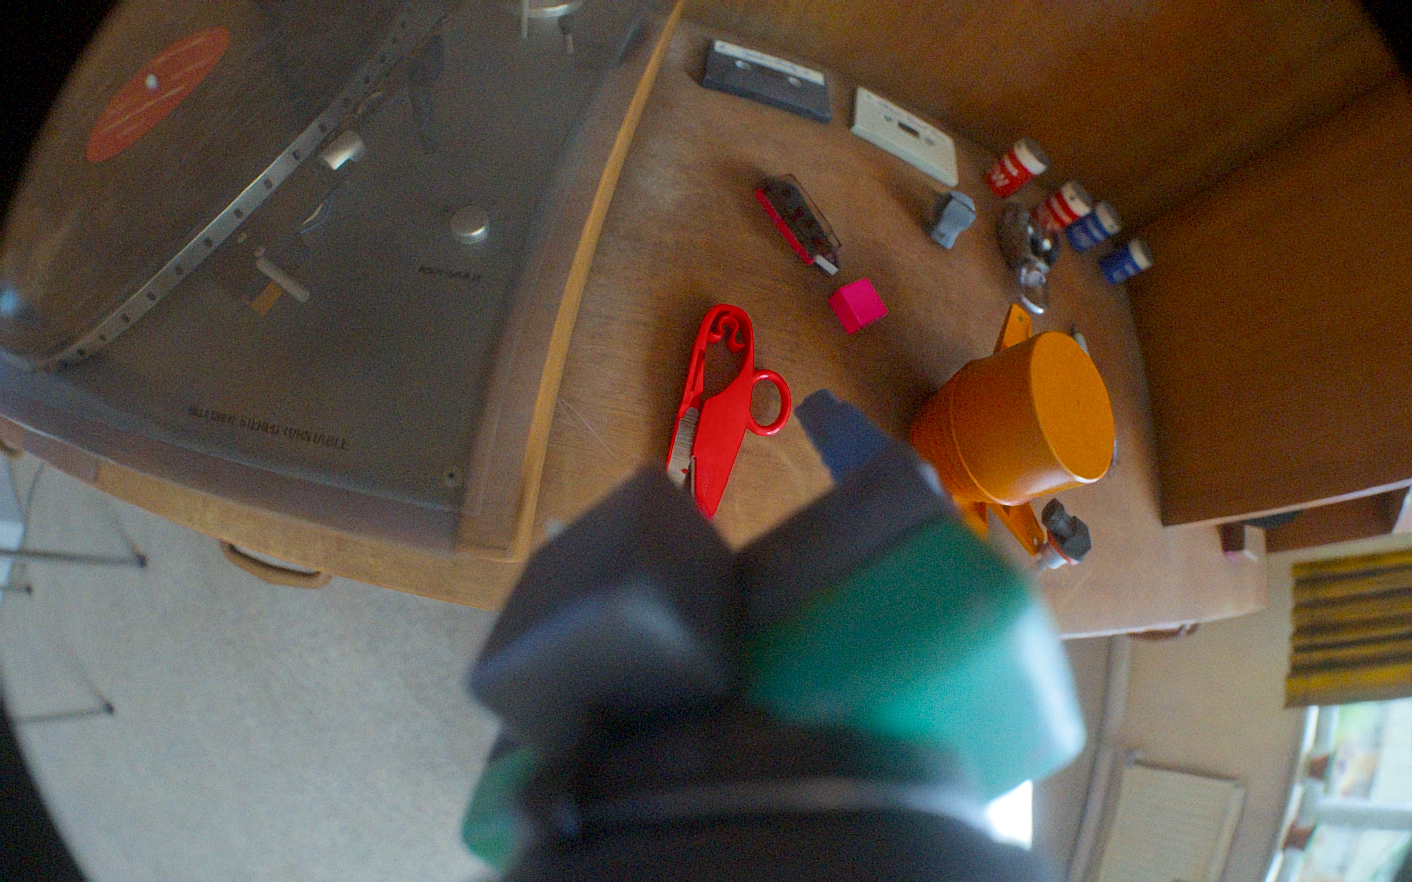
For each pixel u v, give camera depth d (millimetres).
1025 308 345
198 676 541
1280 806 558
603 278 233
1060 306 367
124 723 397
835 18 287
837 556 52
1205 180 310
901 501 53
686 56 288
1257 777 676
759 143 287
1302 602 679
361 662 706
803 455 249
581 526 56
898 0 258
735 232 264
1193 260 347
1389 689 336
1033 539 270
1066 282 382
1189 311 356
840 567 50
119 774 340
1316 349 217
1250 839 596
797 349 261
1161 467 384
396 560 177
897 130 330
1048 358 192
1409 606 332
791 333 262
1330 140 153
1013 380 193
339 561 167
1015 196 386
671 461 221
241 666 595
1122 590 329
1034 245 335
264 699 602
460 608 798
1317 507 448
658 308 239
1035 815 1131
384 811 645
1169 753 1005
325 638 687
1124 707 1238
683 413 225
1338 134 141
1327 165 166
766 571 59
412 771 691
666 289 243
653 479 56
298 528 162
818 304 272
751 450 241
